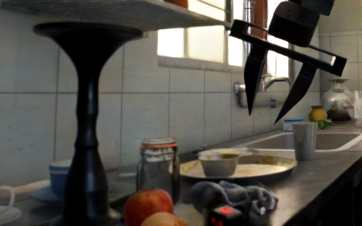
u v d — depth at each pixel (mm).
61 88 850
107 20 919
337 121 2515
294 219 591
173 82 1245
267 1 2311
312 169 954
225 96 1554
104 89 971
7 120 723
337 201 1132
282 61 2251
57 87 840
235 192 609
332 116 2502
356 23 2834
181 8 823
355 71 2786
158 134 1158
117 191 713
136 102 1079
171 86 1234
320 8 475
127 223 490
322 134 1782
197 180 786
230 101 1589
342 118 2502
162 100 1187
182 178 822
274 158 1022
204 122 1399
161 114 1178
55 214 583
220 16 1716
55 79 836
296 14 408
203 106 1400
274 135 1743
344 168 955
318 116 2305
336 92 2527
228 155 933
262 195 599
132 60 1075
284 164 986
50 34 322
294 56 488
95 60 340
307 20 404
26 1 719
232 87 1613
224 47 1723
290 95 487
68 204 315
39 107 793
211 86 1460
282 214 598
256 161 1034
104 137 959
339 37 2848
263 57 484
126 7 791
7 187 499
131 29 342
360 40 2804
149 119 1125
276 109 2043
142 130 1093
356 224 1785
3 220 505
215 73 1493
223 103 1535
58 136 832
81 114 334
